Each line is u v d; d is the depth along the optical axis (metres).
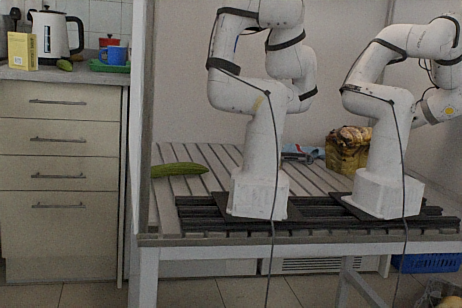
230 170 1.387
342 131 1.416
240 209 0.975
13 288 1.946
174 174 1.274
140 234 0.924
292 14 0.983
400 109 1.023
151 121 0.868
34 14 1.922
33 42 1.713
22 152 1.790
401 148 0.962
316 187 1.321
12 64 1.757
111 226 1.943
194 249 0.968
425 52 1.106
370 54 1.142
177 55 1.583
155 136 1.641
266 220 0.974
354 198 1.109
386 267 2.278
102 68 1.863
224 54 0.994
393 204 1.031
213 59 0.990
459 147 1.345
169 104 1.621
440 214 1.158
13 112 1.745
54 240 1.908
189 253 0.968
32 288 1.957
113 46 2.004
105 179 1.885
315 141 1.775
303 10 1.078
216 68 0.969
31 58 1.719
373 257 2.294
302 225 1.010
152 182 1.241
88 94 1.784
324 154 1.606
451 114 1.270
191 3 1.548
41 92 1.747
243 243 0.977
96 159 1.856
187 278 2.137
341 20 1.671
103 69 1.866
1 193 1.815
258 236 0.980
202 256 0.976
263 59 1.649
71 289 1.974
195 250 0.969
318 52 1.684
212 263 2.119
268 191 0.964
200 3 1.554
